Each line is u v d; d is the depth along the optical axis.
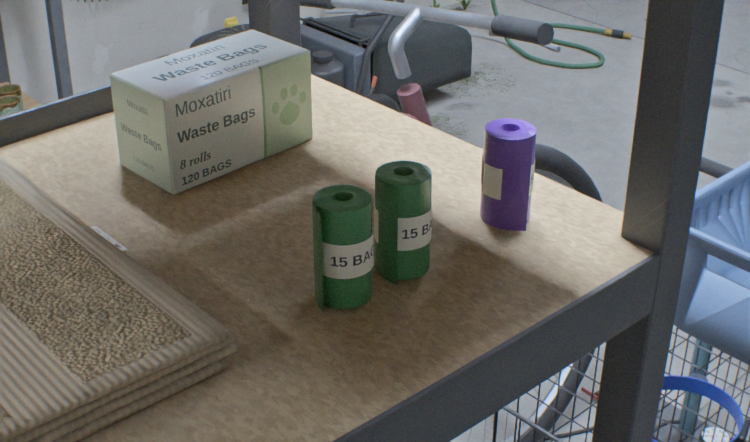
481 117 3.579
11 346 0.489
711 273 1.361
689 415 2.131
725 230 1.522
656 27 0.554
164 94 0.641
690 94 0.559
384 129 0.753
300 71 0.706
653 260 0.601
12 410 0.449
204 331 0.502
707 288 1.377
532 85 3.829
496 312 0.555
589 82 3.859
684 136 0.572
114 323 0.507
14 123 0.732
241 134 0.687
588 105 3.674
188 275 0.586
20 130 0.737
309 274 0.587
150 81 0.659
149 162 0.673
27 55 3.372
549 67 3.986
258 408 0.487
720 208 1.498
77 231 0.583
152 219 0.640
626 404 0.665
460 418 0.524
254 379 0.506
